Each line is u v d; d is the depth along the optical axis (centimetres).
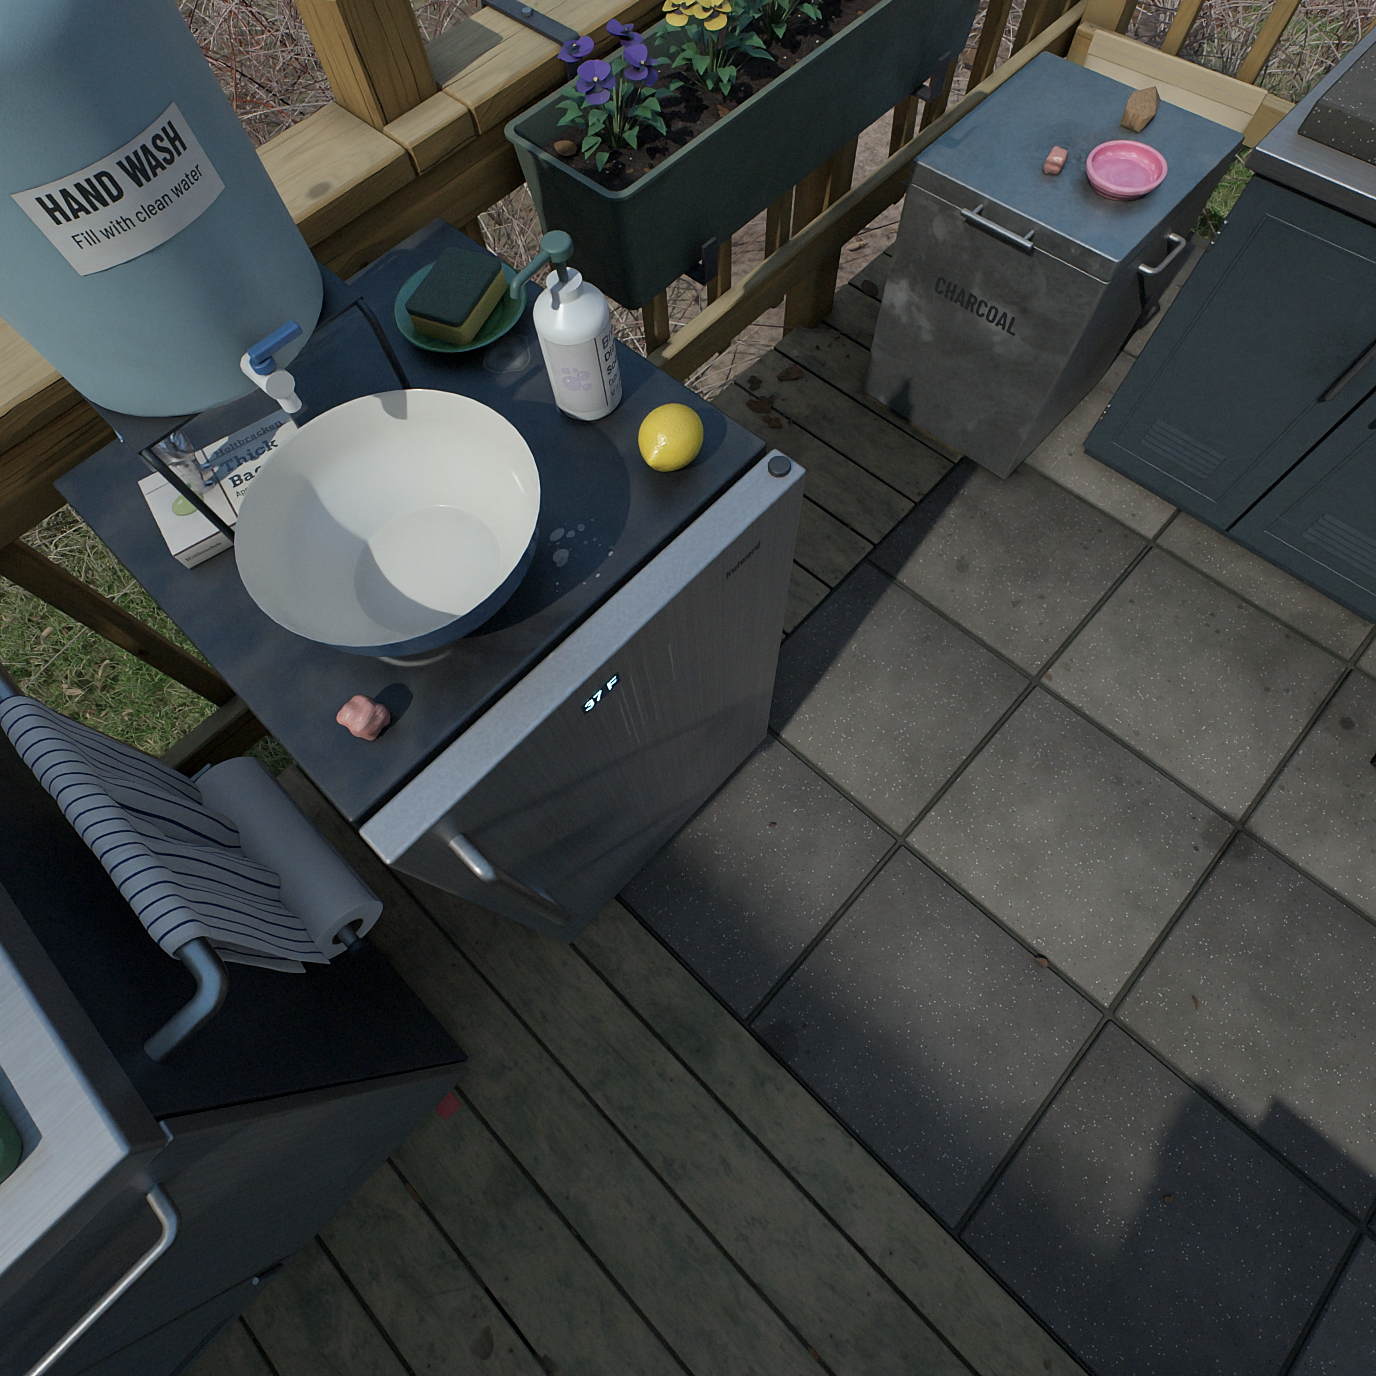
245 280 52.4
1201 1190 118.0
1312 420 127.5
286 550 64.5
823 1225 118.8
